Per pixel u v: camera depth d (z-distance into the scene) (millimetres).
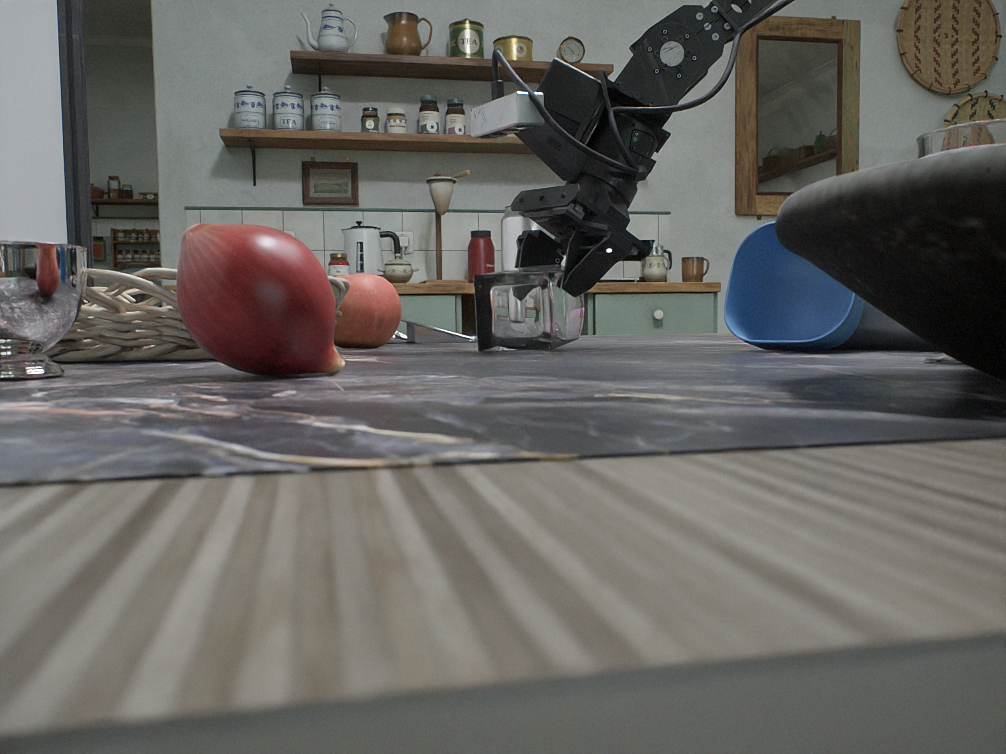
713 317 3167
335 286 716
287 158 3325
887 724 71
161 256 3262
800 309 675
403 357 646
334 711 62
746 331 682
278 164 3320
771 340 637
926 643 73
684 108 731
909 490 132
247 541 106
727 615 78
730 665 69
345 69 3262
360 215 3379
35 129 1199
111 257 7275
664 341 1012
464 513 120
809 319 668
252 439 195
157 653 70
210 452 175
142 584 89
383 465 158
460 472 153
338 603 82
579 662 67
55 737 59
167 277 595
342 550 102
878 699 71
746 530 109
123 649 71
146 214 7315
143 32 7059
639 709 66
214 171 3278
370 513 121
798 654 70
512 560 96
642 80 745
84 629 76
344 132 3163
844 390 303
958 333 283
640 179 755
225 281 393
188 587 88
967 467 151
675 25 742
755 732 69
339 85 3345
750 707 68
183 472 152
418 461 160
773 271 697
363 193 3386
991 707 73
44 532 113
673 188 3622
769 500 126
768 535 106
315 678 65
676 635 73
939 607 79
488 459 162
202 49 3245
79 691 63
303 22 3307
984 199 220
